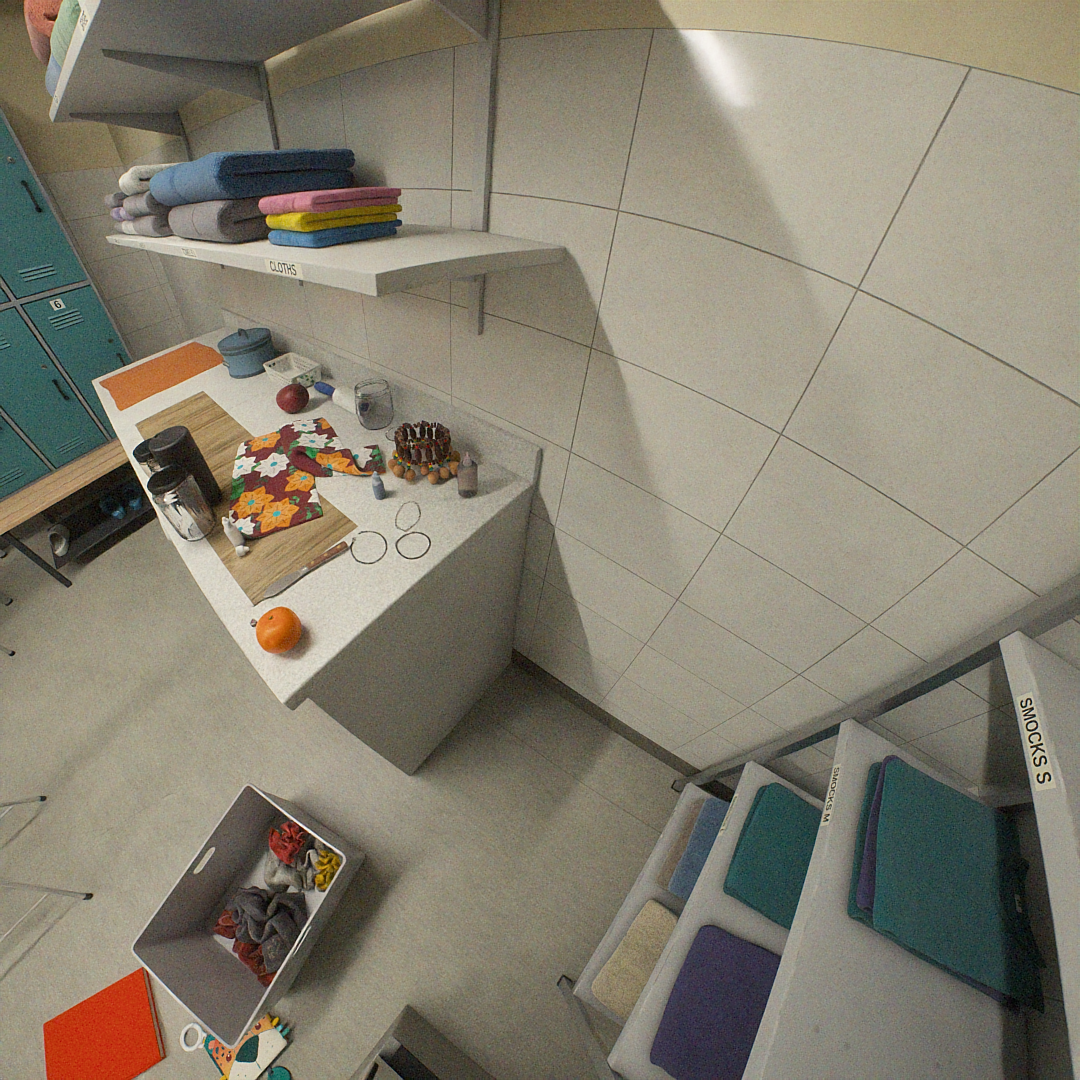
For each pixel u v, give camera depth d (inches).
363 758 45.44
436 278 12.81
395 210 16.06
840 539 18.84
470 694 48.36
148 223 21.91
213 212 14.96
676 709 39.53
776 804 27.63
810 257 12.34
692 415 20.44
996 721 17.06
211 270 44.57
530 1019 28.10
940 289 10.07
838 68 7.84
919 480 14.44
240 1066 20.75
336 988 27.57
